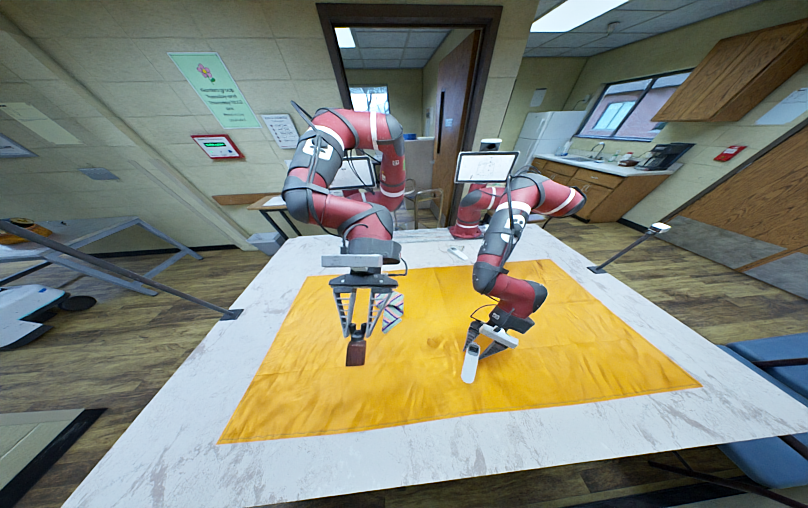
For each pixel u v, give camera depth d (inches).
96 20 38.86
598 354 22.85
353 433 17.53
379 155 168.78
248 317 28.51
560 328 25.80
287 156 63.90
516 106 131.82
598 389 19.91
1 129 51.07
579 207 20.19
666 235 92.74
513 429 17.51
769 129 64.33
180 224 82.09
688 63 78.88
